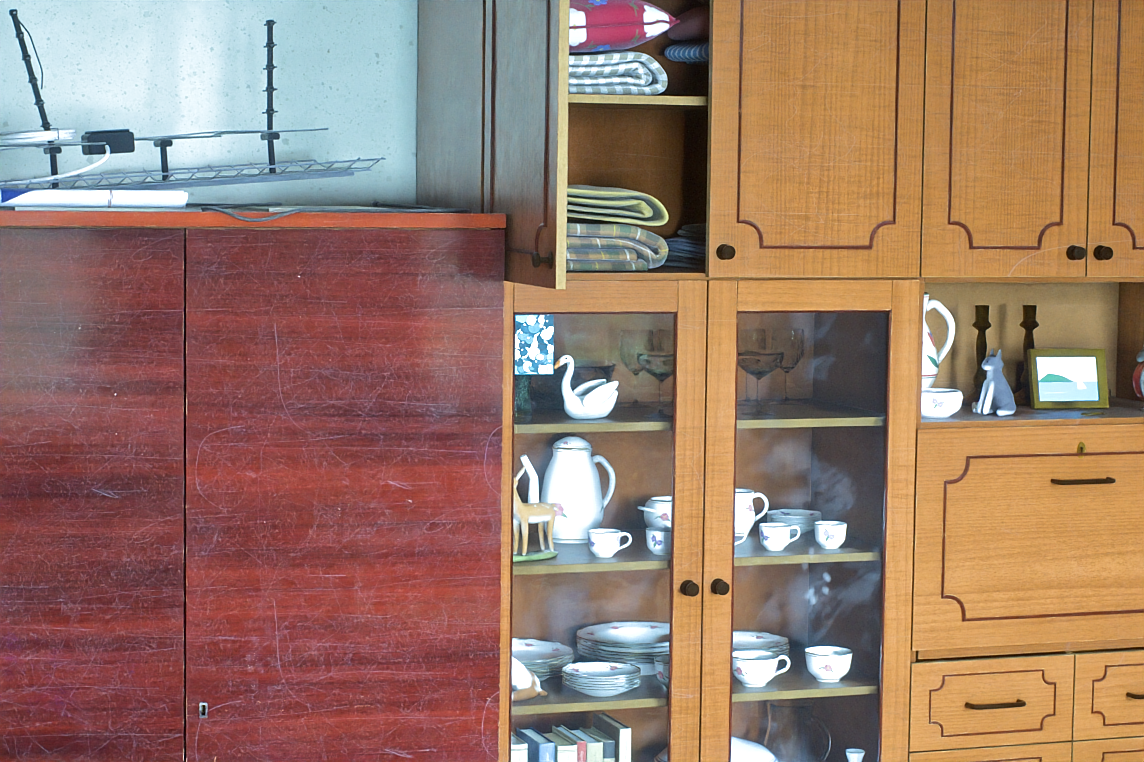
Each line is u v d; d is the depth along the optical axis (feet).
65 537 13.822
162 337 13.903
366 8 16.129
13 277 13.626
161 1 15.715
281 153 16.029
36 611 13.804
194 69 15.813
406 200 16.310
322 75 16.073
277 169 16.028
